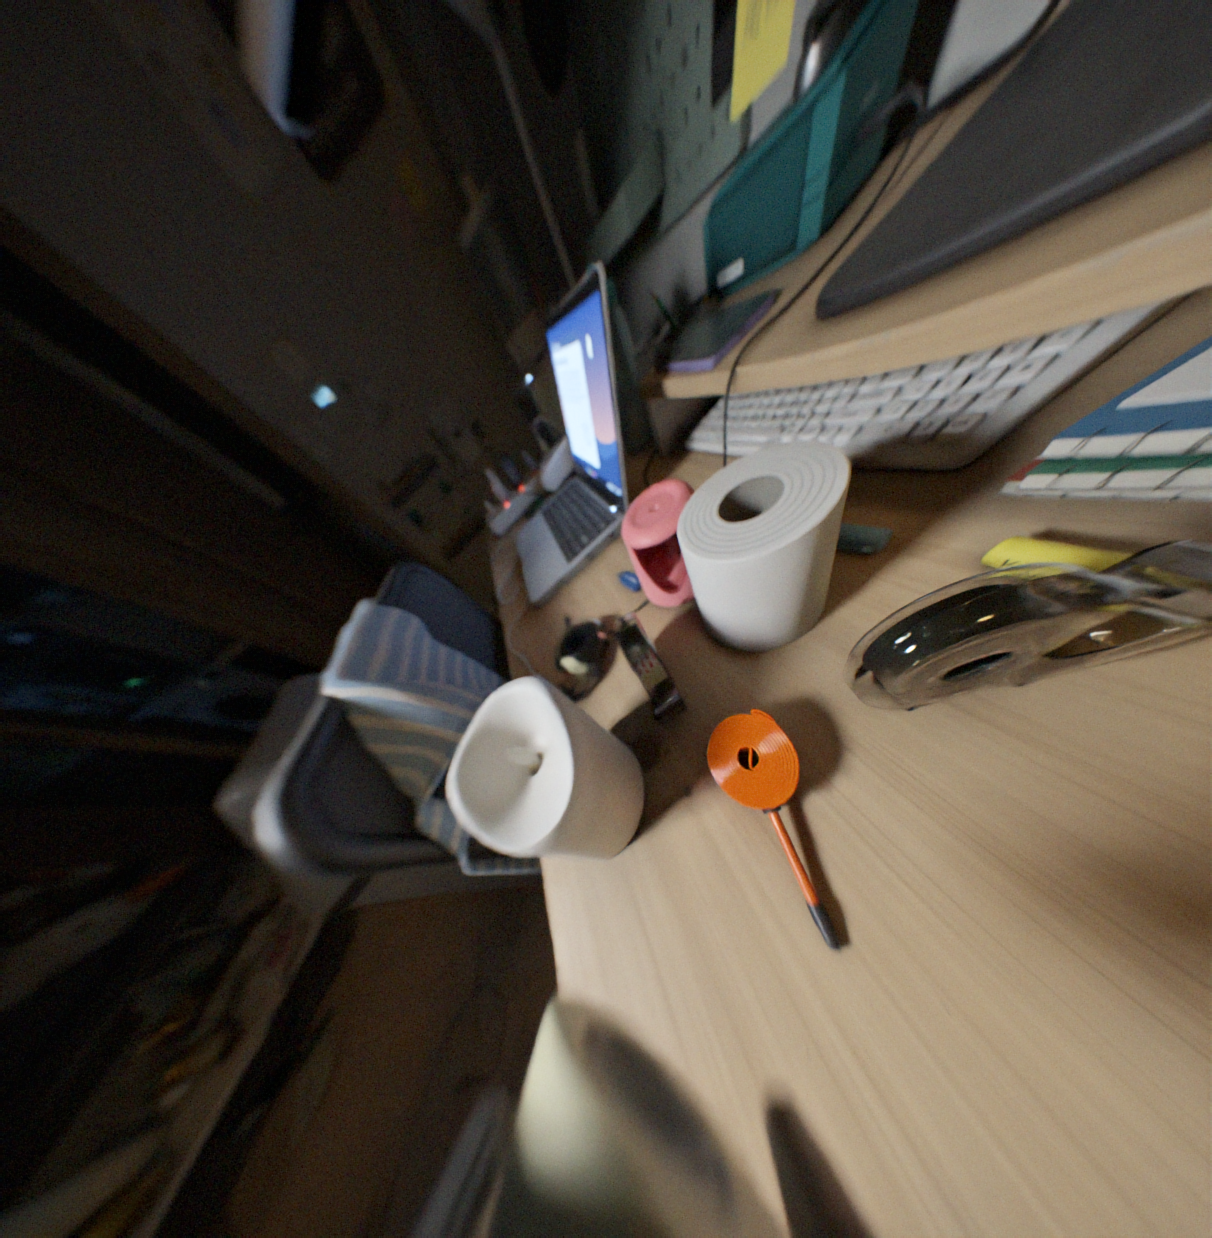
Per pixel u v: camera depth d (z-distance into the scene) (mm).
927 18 287
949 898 136
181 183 1195
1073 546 166
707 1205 52
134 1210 858
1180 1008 116
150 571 1574
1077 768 140
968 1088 121
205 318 1300
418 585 443
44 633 2375
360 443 1577
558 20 495
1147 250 135
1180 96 143
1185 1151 110
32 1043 1548
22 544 1461
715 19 254
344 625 2239
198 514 1791
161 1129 965
